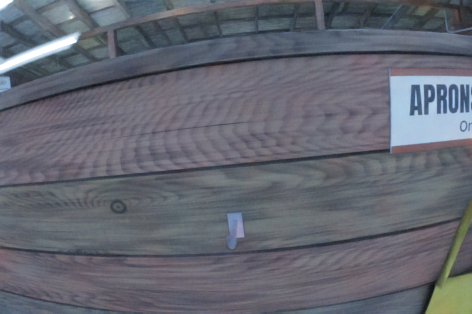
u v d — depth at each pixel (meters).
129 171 0.394
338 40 0.323
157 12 4.854
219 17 5.341
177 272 0.439
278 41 0.327
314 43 0.326
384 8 5.018
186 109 0.367
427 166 0.372
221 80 0.355
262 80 0.353
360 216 0.398
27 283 0.483
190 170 0.397
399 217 0.397
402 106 0.348
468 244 0.408
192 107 0.366
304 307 0.451
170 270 0.439
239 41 0.330
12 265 0.472
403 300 0.445
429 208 0.391
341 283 0.434
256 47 0.331
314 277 0.431
